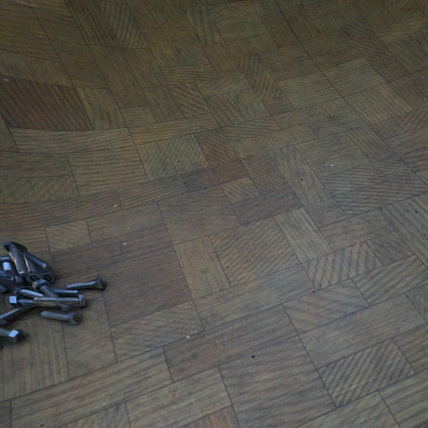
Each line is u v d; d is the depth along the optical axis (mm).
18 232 321
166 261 307
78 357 258
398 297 289
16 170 360
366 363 257
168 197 351
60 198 346
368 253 314
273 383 248
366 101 447
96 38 479
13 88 415
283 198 352
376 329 273
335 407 239
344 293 291
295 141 403
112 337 267
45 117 403
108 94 435
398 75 474
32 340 265
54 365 254
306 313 280
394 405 241
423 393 245
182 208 343
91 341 265
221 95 451
